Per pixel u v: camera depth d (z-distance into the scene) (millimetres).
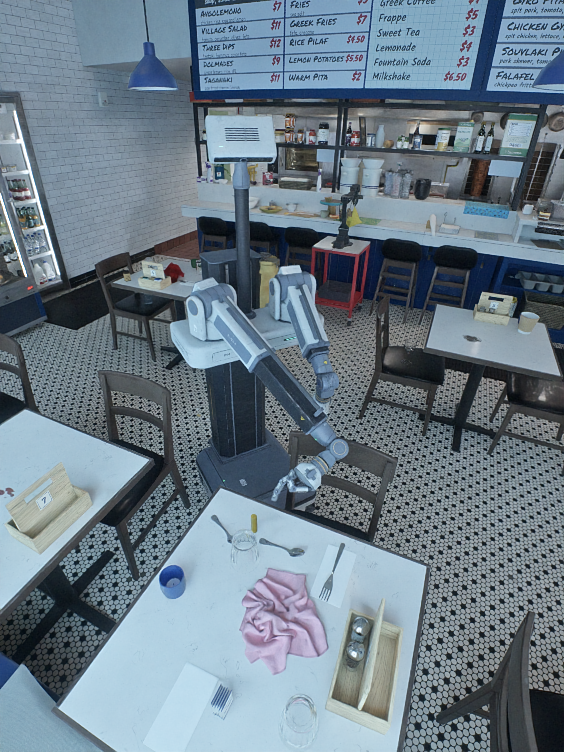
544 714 1006
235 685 833
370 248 4351
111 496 1260
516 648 888
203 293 1335
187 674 846
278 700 811
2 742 858
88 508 1214
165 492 2200
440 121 5902
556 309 3677
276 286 1481
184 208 4734
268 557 1094
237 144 1208
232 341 1344
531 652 1527
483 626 1616
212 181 4859
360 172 4269
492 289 3892
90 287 4847
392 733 764
